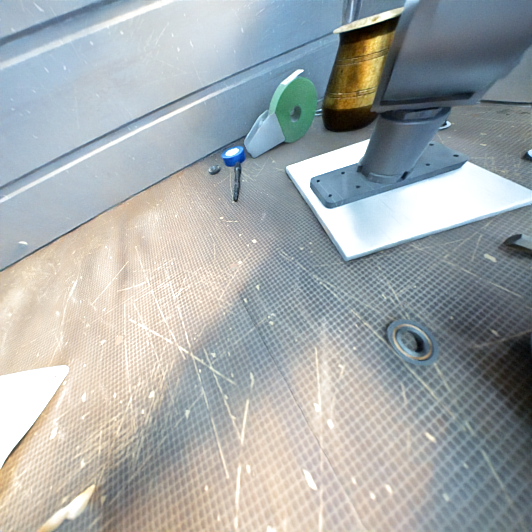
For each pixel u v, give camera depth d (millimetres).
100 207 344
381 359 110
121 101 254
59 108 227
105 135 272
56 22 183
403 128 130
